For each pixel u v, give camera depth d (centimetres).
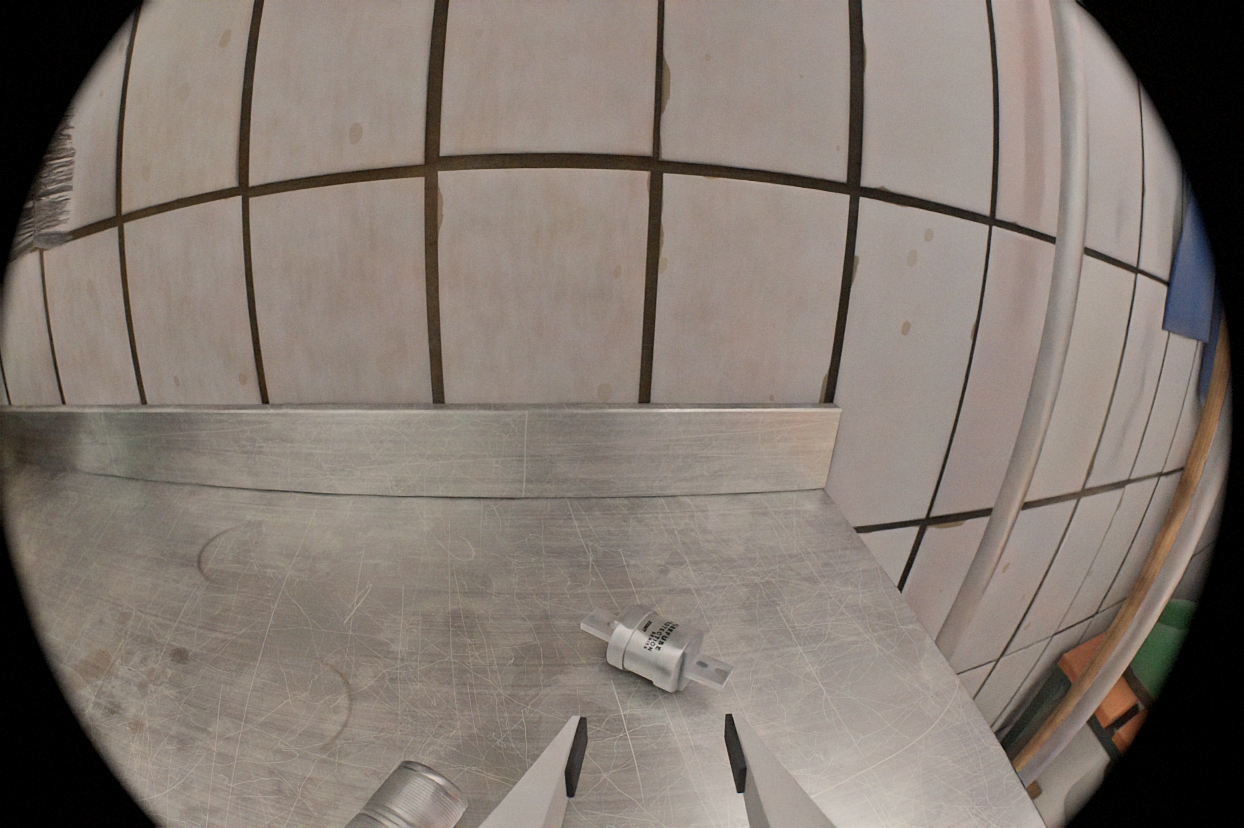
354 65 25.0
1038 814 11.8
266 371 31.5
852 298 33.4
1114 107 27.8
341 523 30.9
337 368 32.0
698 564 29.5
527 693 20.9
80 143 22.2
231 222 27.5
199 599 22.4
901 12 25.8
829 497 36.1
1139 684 41.3
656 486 35.5
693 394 34.9
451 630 23.9
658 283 32.1
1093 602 54.2
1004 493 34.3
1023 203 31.4
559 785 10.8
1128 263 34.1
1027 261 33.3
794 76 27.6
